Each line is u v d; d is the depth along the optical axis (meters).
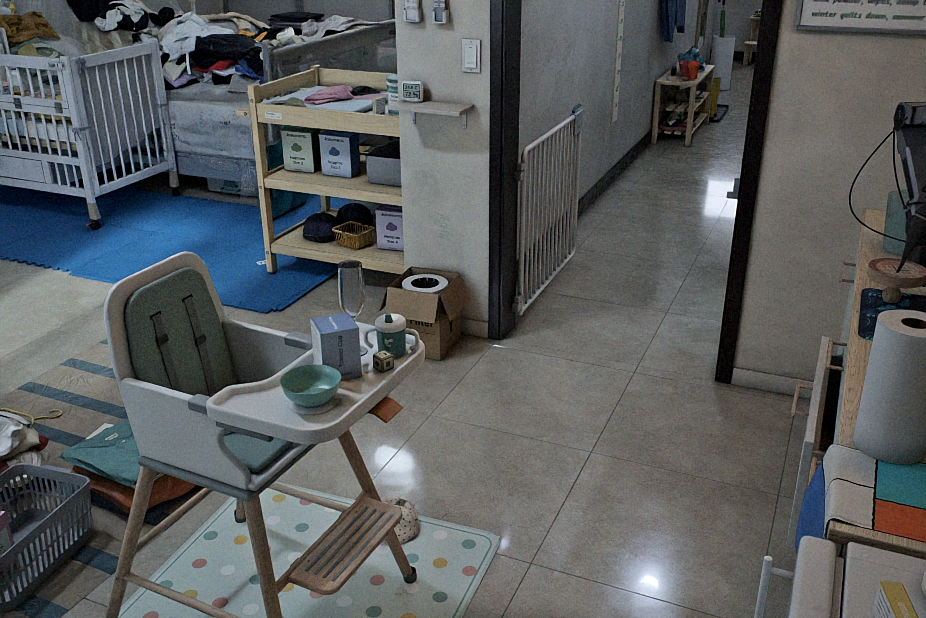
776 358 3.328
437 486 2.855
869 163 2.943
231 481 1.955
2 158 5.135
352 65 5.985
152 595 2.419
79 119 4.797
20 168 5.107
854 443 1.535
